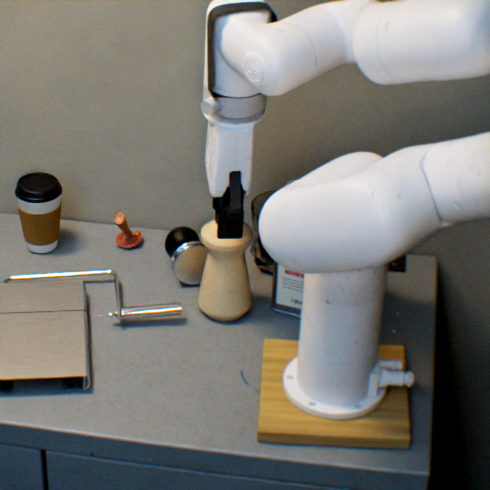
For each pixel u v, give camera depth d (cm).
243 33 142.4
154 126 182.0
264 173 181.7
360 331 144.6
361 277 141.0
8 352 160.8
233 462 147.9
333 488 146.9
